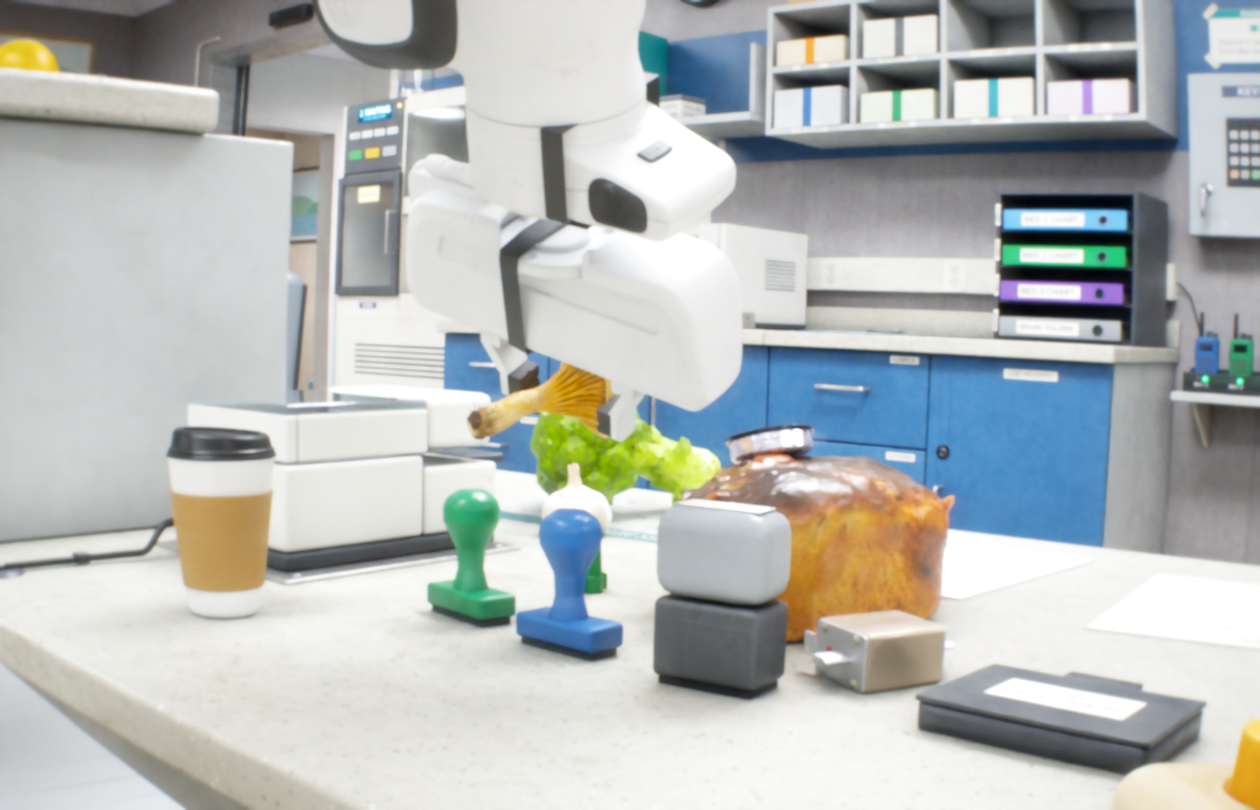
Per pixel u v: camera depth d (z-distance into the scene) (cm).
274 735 52.4
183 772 54.2
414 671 63.9
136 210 97.4
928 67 325.0
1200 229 292.3
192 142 100.9
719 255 64.2
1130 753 49.2
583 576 69.1
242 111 589.9
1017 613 80.5
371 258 465.2
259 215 107.0
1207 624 75.8
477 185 62.7
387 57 60.0
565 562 68.2
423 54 58.7
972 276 338.1
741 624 60.7
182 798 58.3
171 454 71.2
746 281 343.9
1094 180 319.2
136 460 99.3
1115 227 283.3
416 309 428.5
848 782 49.6
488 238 67.4
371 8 58.5
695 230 401.3
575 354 68.1
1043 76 296.3
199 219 102.3
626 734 55.3
